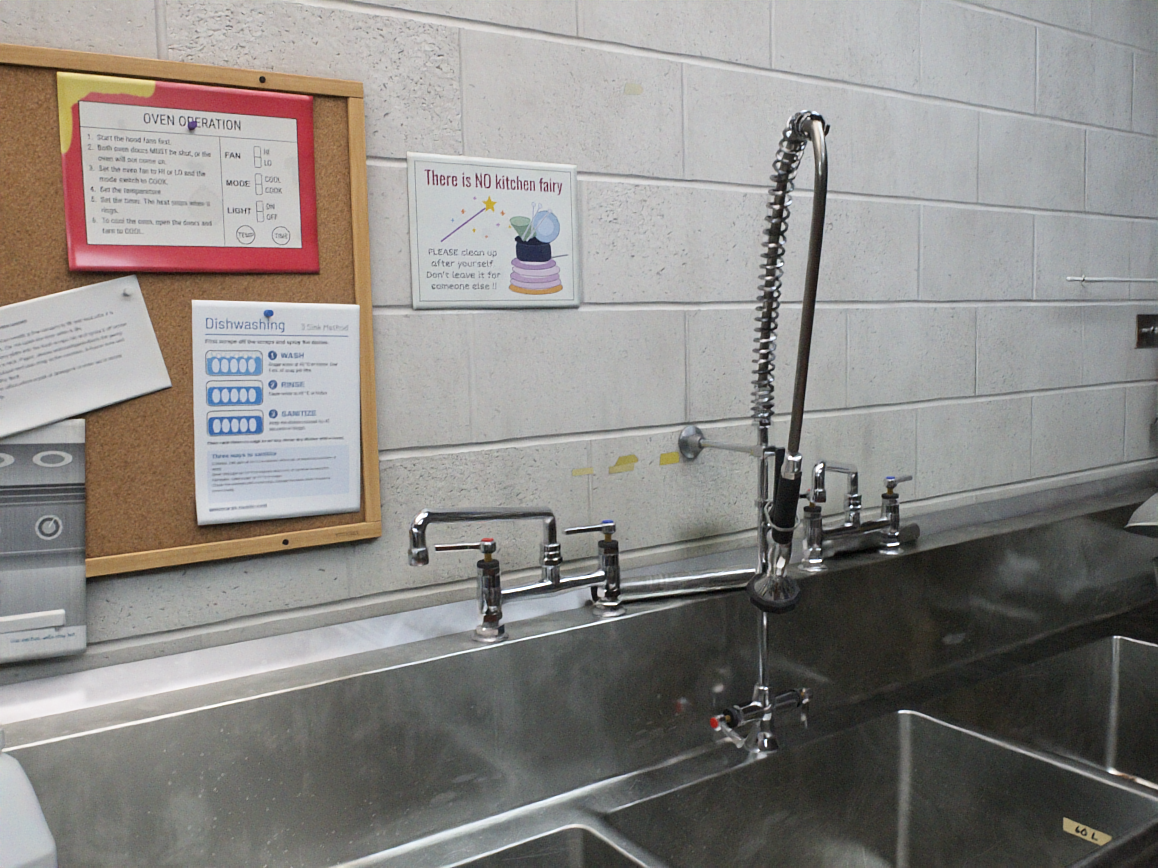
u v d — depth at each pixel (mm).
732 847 1562
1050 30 2216
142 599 1257
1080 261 2343
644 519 1686
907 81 1967
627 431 1653
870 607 1821
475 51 1453
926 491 2089
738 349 1773
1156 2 2452
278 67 1301
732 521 1796
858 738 1707
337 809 1282
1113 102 2375
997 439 2213
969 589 1981
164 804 1163
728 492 1785
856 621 1803
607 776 1518
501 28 1473
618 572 1521
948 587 1943
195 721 1176
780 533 1466
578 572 1620
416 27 1401
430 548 1473
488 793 1405
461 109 1448
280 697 1230
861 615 1809
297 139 1309
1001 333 2193
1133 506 2306
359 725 1291
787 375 1844
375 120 1378
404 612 1452
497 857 1325
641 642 1535
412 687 1328
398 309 1418
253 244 1290
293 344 1329
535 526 1569
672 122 1658
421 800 1348
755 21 1740
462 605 1496
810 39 1815
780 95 1785
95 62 1169
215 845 1199
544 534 1462
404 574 1453
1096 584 2242
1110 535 2259
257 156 1284
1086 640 2112
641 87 1618
